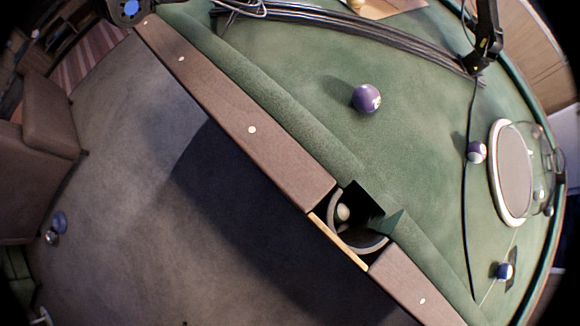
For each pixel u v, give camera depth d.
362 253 0.252
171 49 0.308
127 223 1.016
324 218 0.270
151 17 0.331
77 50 1.307
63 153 0.823
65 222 0.956
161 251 0.997
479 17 0.253
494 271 0.280
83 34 1.350
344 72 0.358
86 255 0.935
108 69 1.246
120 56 1.275
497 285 0.271
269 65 0.355
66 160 0.883
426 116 0.349
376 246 0.254
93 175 1.062
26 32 0.642
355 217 0.405
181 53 0.306
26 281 0.593
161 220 1.036
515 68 0.382
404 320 0.942
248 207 1.077
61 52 1.213
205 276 0.984
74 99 1.182
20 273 0.578
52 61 1.159
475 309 0.226
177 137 1.141
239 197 1.086
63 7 0.864
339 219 0.370
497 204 0.304
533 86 0.691
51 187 0.835
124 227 1.009
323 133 0.287
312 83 0.350
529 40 0.522
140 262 0.971
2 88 0.727
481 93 0.380
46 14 0.752
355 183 0.325
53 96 0.833
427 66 0.379
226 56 0.308
